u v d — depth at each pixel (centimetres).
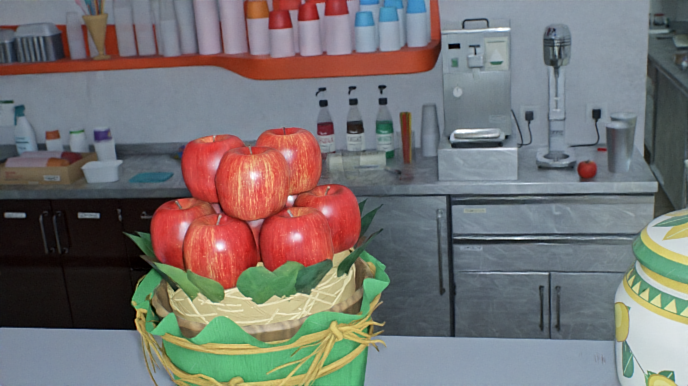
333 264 87.0
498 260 309.0
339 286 87.5
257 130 369.3
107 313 347.3
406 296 320.1
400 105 354.2
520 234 304.9
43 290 349.5
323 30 325.3
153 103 374.2
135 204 329.1
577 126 343.6
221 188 82.5
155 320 90.7
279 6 326.7
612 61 333.2
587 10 328.9
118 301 344.5
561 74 316.1
